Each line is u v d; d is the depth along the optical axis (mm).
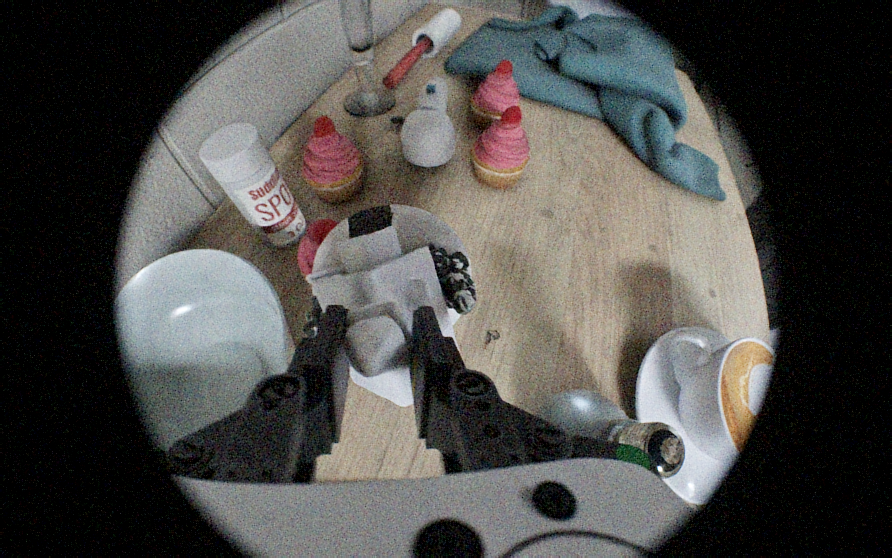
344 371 97
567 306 263
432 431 77
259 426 53
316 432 68
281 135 356
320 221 195
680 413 205
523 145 284
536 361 239
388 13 474
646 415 208
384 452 204
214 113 253
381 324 87
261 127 320
